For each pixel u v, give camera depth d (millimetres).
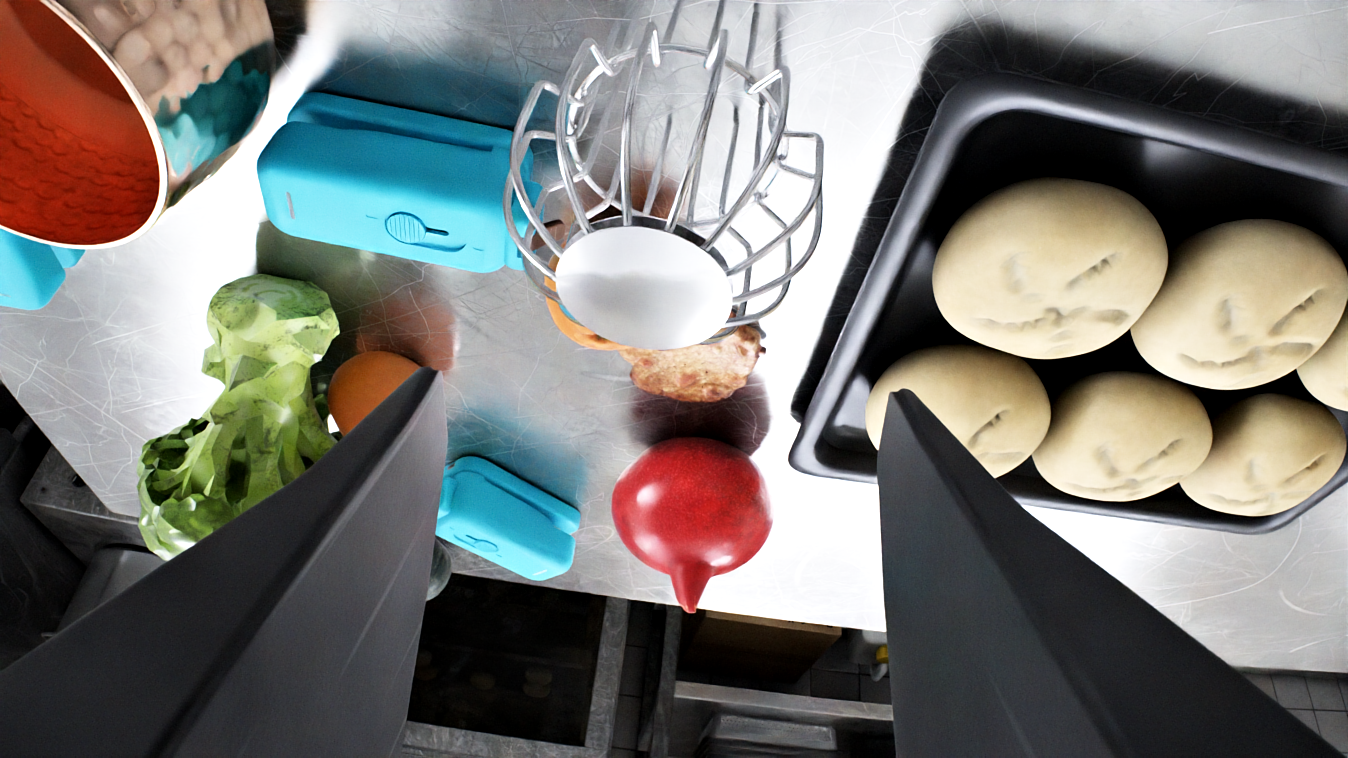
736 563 460
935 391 374
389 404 95
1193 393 389
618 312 231
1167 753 54
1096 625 66
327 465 82
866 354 408
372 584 84
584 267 218
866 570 607
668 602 686
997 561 75
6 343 476
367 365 424
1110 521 524
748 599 667
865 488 515
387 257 388
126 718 51
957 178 320
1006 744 70
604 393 459
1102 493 409
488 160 308
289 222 311
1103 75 280
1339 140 287
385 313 421
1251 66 270
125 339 460
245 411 396
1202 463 413
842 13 274
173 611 61
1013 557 74
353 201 300
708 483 436
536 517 537
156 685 54
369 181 294
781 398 448
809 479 512
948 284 330
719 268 213
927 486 92
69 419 543
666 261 213
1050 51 276
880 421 397
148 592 63
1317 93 273
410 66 304
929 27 274
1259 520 476
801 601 662
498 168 307
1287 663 711
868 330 370
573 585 676
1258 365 331
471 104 316
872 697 2421
